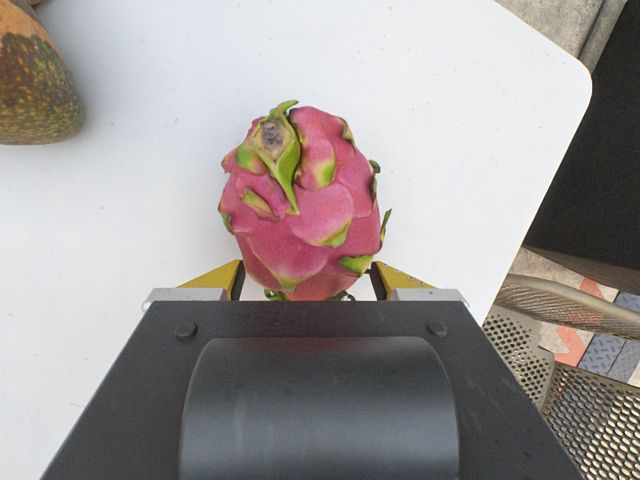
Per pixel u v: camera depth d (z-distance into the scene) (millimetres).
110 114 171
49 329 179
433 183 210
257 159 101
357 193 117
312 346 75
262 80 182
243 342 76
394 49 193
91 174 173
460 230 218
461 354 93
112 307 184
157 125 175
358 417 63
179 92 175
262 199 105
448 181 212
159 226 183
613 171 861
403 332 99
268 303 108
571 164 991
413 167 206
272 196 106
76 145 170
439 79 201
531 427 74
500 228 224
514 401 80
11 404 181
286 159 92
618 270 804
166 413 73
